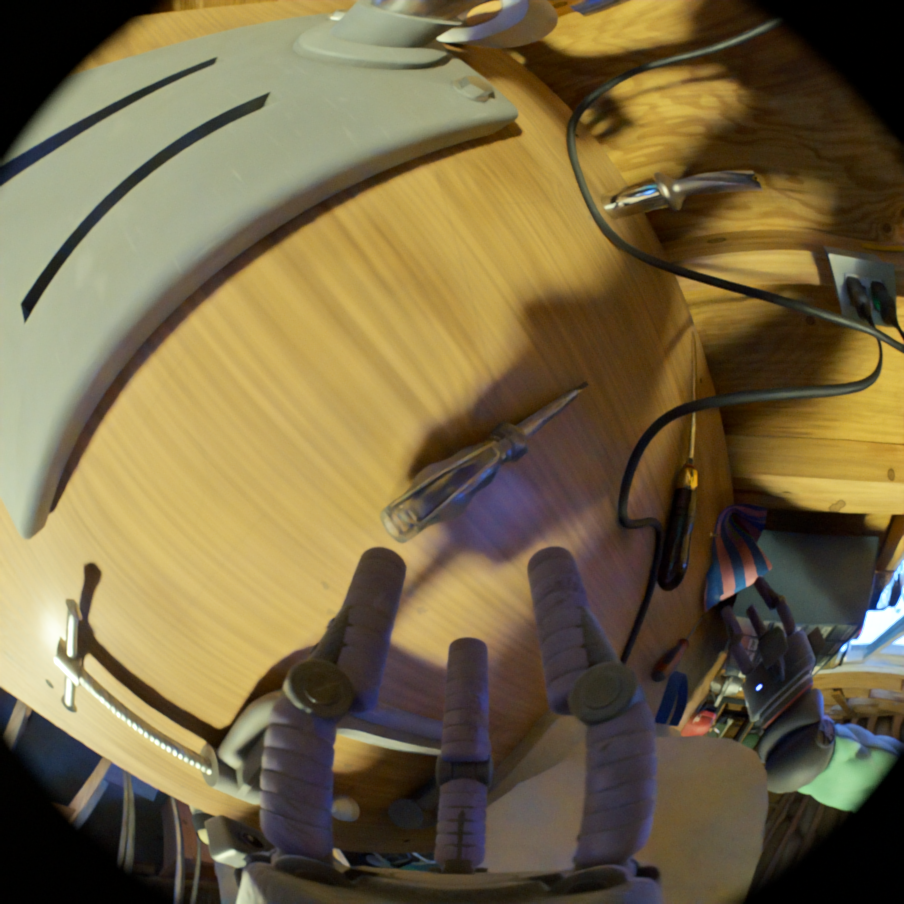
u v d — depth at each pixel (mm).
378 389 141
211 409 105
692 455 307
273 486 119
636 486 260
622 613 265
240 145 68
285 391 121
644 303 268
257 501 116
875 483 209
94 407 71
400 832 146
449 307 158
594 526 228
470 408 167
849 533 368
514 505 185
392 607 88
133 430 87
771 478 414
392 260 141
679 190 183
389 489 146
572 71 221
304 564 126
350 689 61
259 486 116
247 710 94
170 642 91
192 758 67
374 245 136
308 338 124
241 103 59
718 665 749
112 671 65
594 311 223
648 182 198
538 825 98
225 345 106
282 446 121
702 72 88
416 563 154
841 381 273
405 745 117
